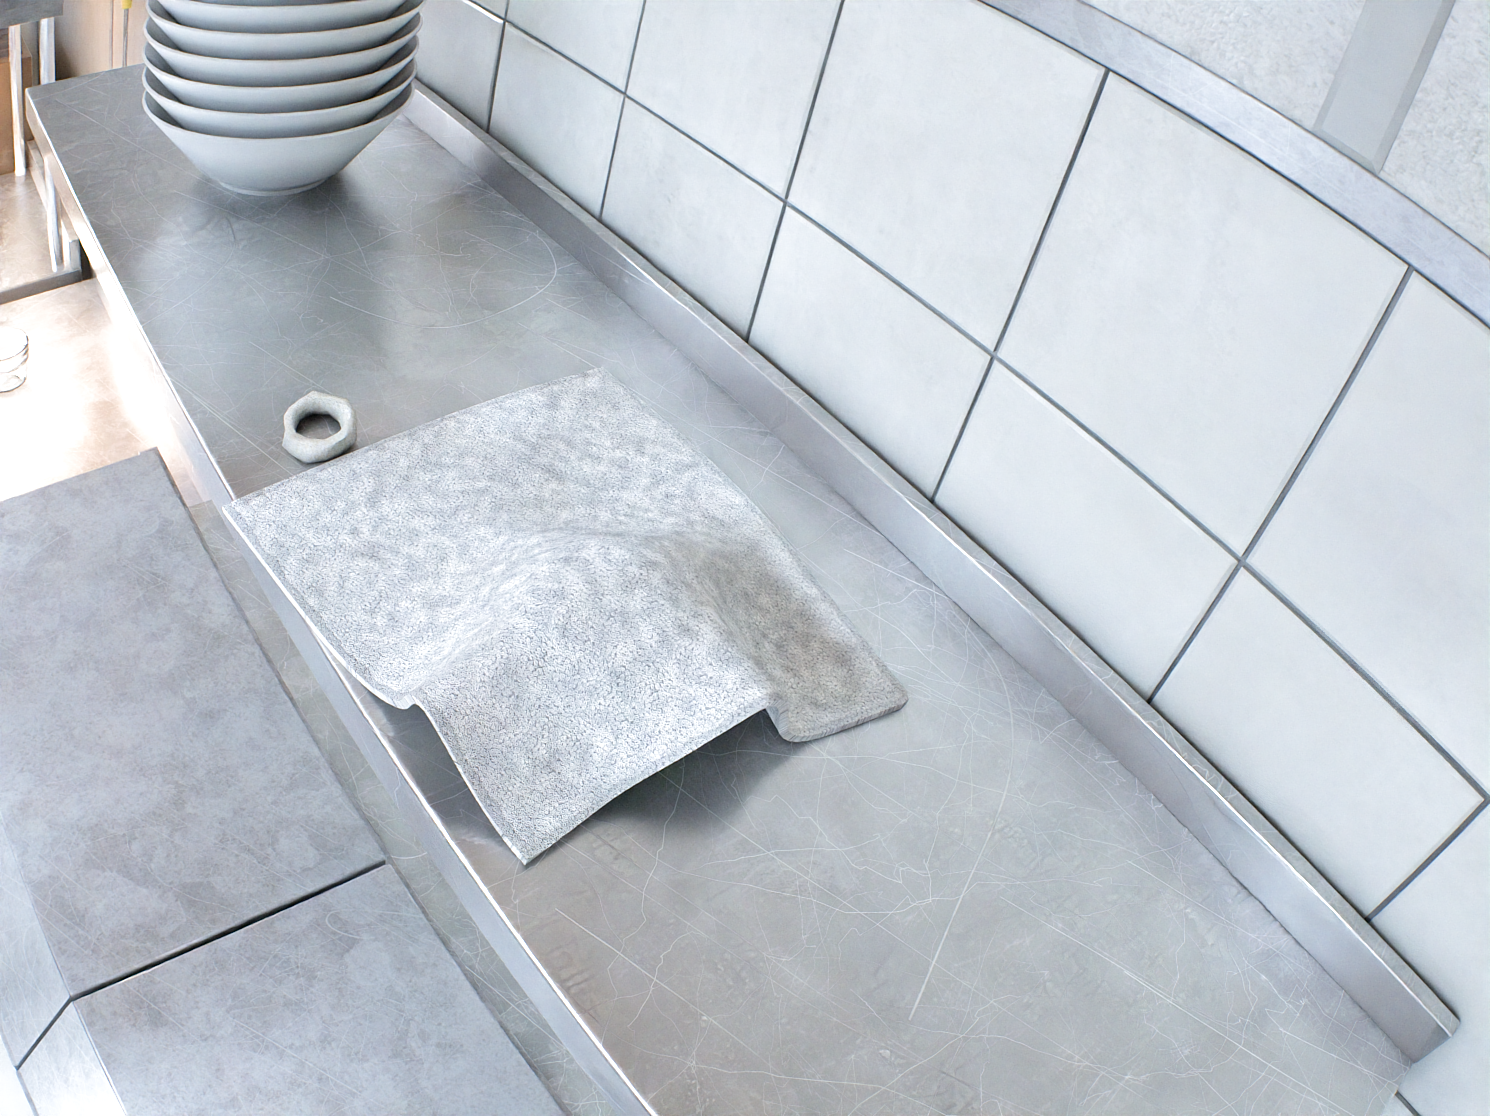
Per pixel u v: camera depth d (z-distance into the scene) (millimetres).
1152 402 476
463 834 429
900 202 549
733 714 444
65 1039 744
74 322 1632
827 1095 382
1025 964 438
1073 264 484
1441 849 419
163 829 882
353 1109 759
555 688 435
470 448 583
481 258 728
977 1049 406
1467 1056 419
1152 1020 428
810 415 624
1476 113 316
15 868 816
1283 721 468
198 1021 773
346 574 503
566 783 440
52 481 1381
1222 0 379
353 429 562
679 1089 373
